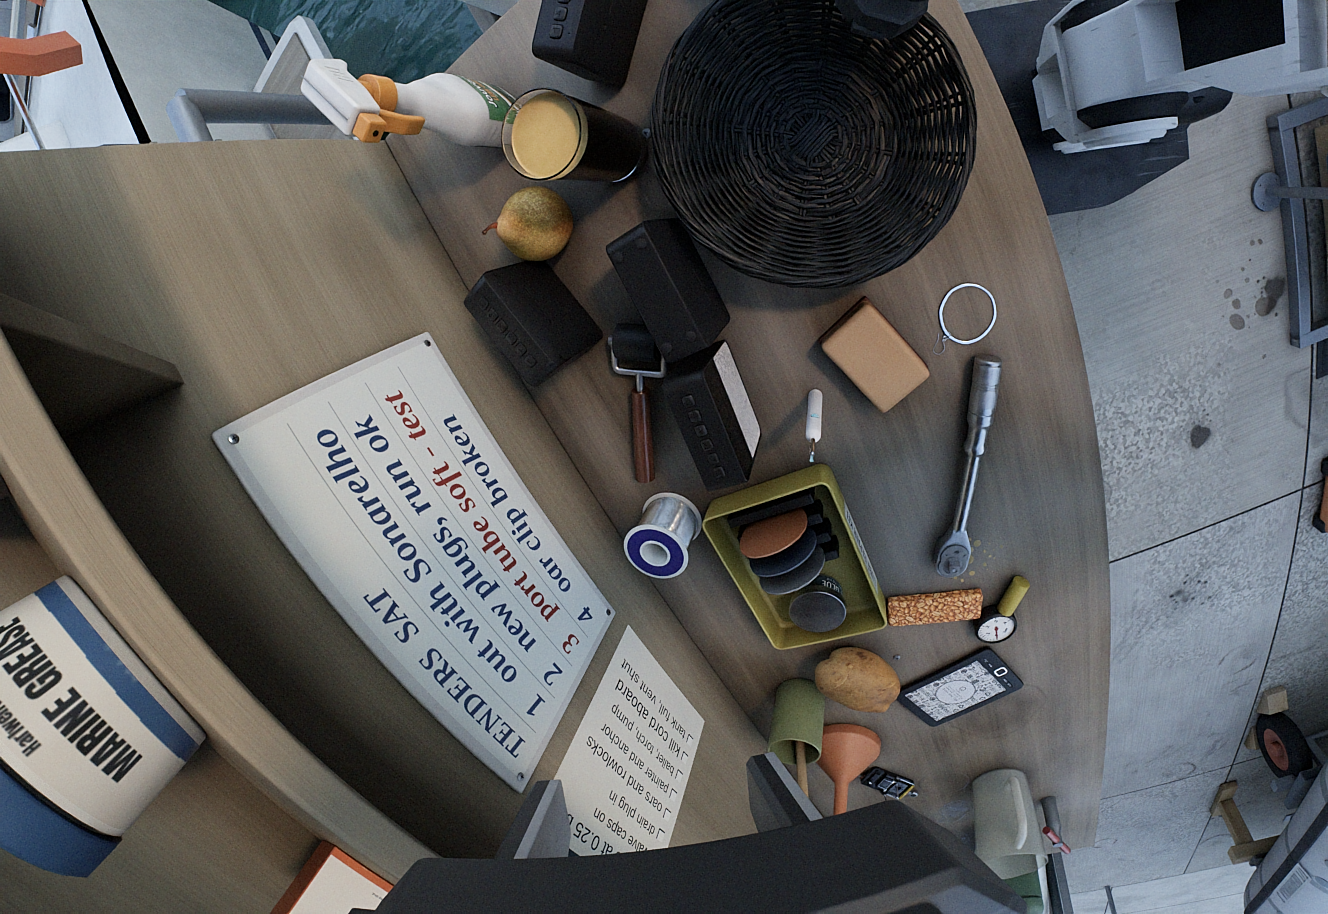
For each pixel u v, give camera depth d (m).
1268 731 1.301
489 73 0.407
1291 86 0.205
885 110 0.341
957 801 0.751
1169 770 1.669
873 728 0.695
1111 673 1.505
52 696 0.087
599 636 0.525
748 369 0.488
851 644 0.621
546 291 0.462
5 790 0.067
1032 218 0.348
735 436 0.424
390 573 0.342
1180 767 1.642
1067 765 0.638
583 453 0.590
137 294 0.223
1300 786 1.049
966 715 0.634
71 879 0.112
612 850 0.420
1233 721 1.436
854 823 0.071
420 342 0.441
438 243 0.509
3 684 0.077
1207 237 0.842
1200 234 0.846
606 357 0.523
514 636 0.426
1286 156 0.658
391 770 0.286
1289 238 0.740
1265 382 0.920
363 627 0.307
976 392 0.412
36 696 0.083
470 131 0.357
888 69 0.314
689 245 0.429
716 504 0.548
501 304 0.402
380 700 0.303
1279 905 1.045
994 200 0.352
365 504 0.342
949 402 0.445
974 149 0.290
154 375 0.205
